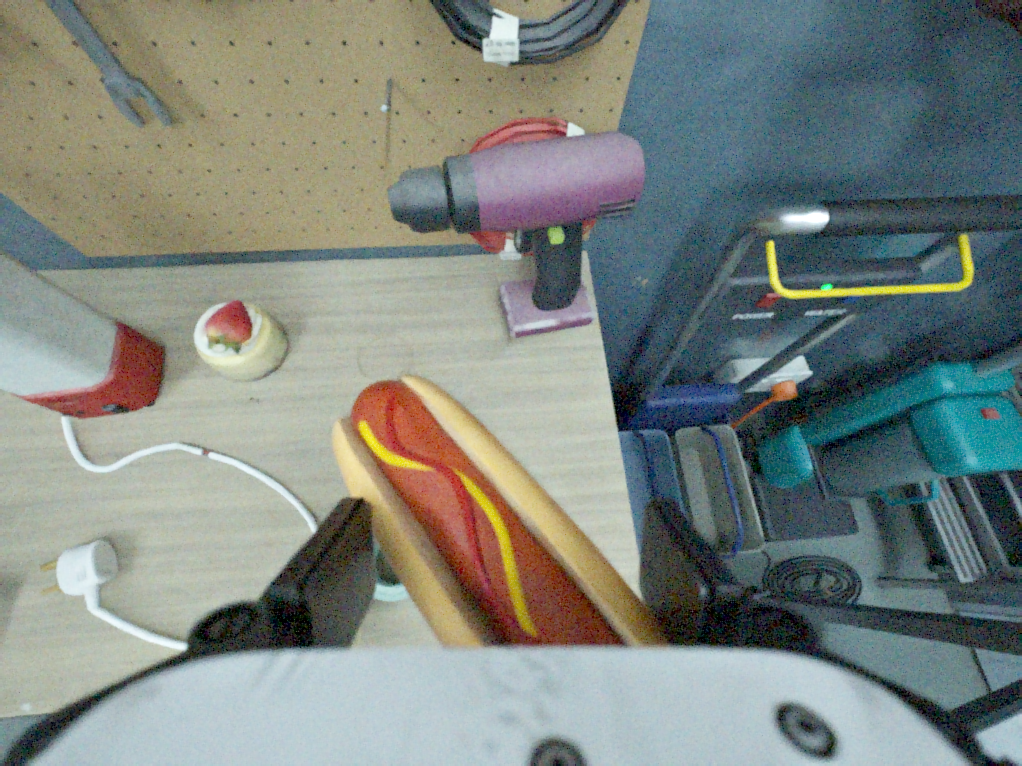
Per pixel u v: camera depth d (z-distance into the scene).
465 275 0.516
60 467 0.412
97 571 0.357
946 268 0.643
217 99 0.324
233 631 0.075
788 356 0.700
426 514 0.122
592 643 0.100
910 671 1.123
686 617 0.093
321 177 0.394
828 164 0.446
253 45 0.293
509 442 0.440
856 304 0.547
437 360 0.472
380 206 0.430
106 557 0.372
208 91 0.318
